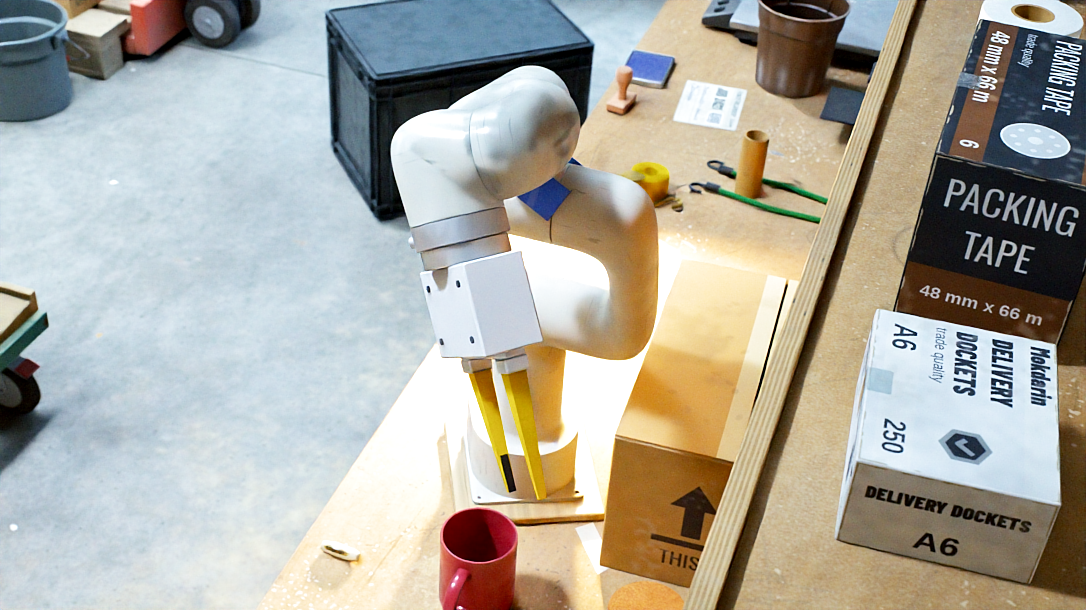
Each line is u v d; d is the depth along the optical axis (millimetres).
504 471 1176
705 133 2368
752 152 2162
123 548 2749
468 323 1096
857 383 1013
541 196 1323
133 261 3493
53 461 2926
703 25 2693
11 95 3921
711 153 2317
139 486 2884
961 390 910
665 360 1566
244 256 3537
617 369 1862
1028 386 918
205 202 3718
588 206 1317
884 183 1242
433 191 1099
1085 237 986
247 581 2702
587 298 1494
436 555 1584
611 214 1314
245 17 4447
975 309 1050
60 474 2898
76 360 3184
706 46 2624
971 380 919
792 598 854
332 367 3218
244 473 2932
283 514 2846
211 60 4336
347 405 3118
